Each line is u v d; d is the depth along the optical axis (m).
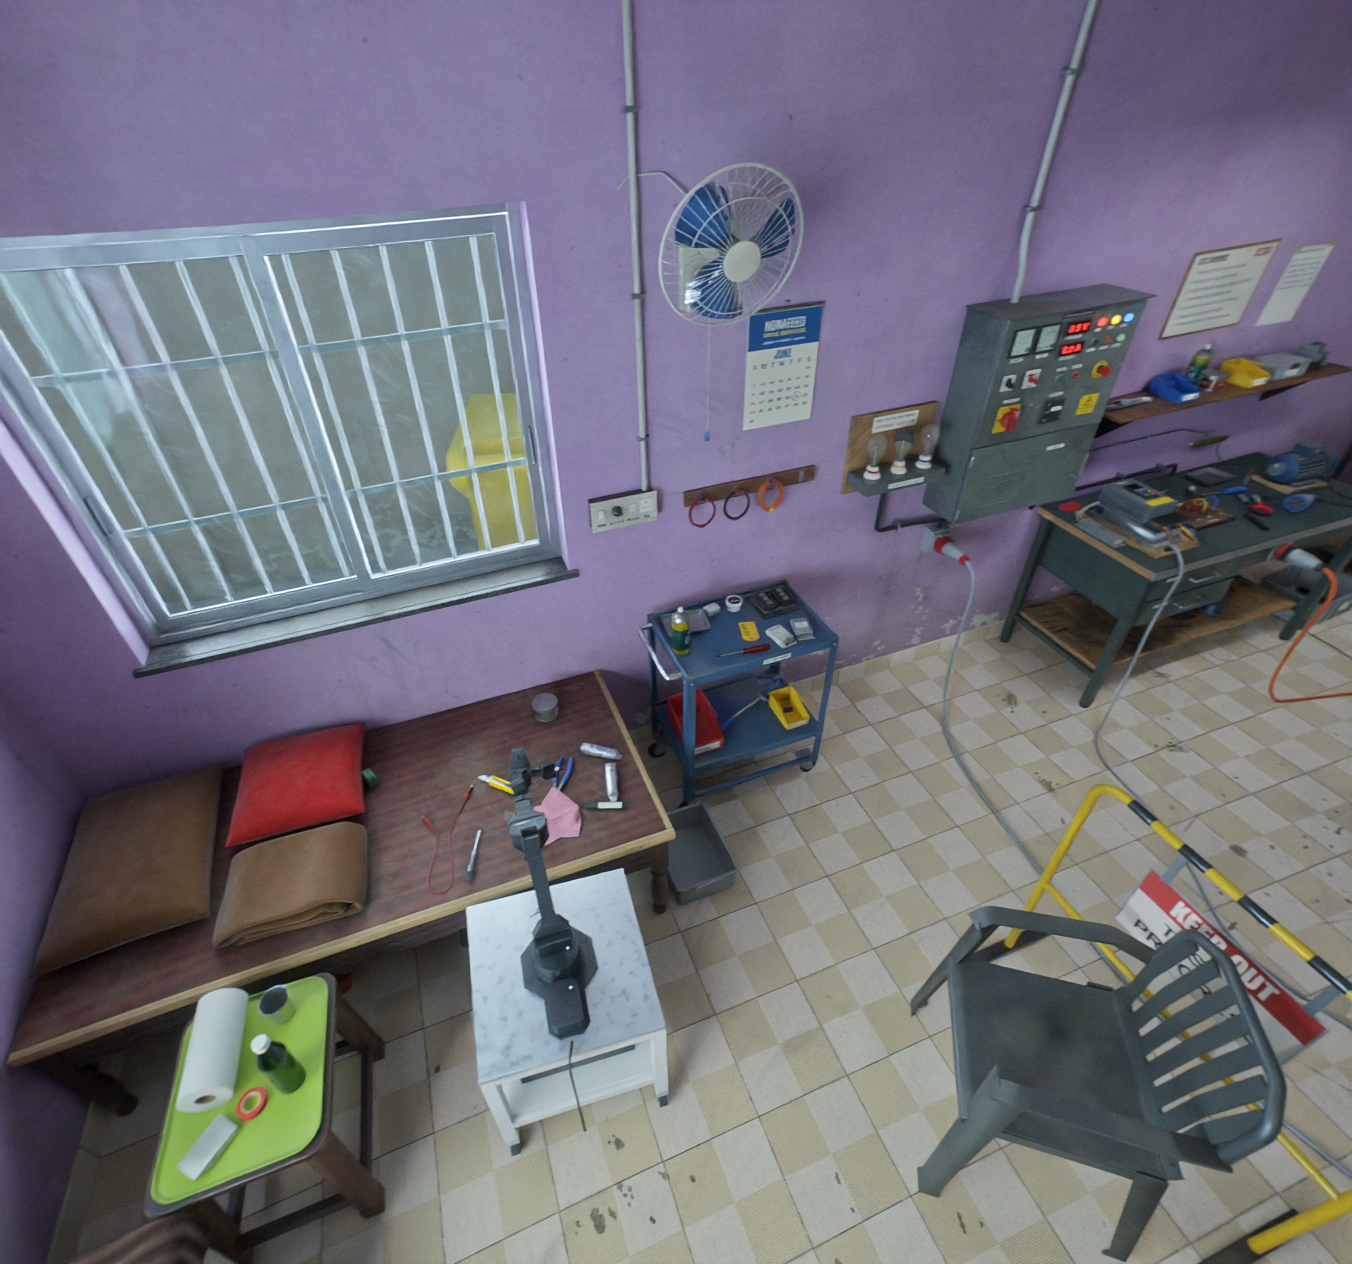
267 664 2.362
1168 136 2.416
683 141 1.900
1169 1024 1.708
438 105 1.676
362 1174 1.837
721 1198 1.932
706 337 2.244
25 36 1.413
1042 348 2.485
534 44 1.675
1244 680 3.450
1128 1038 1.825
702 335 2.235
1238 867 2.667
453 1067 2.206
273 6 1.496
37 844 2.116
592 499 2.429
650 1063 2.000
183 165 1.584
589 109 1.785
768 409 2.462
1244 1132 1.439
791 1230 1.877
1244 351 3.173
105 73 1.471
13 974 1.911
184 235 1.729
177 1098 1.710
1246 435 3.537
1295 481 3.294
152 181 1.582
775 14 1.812
